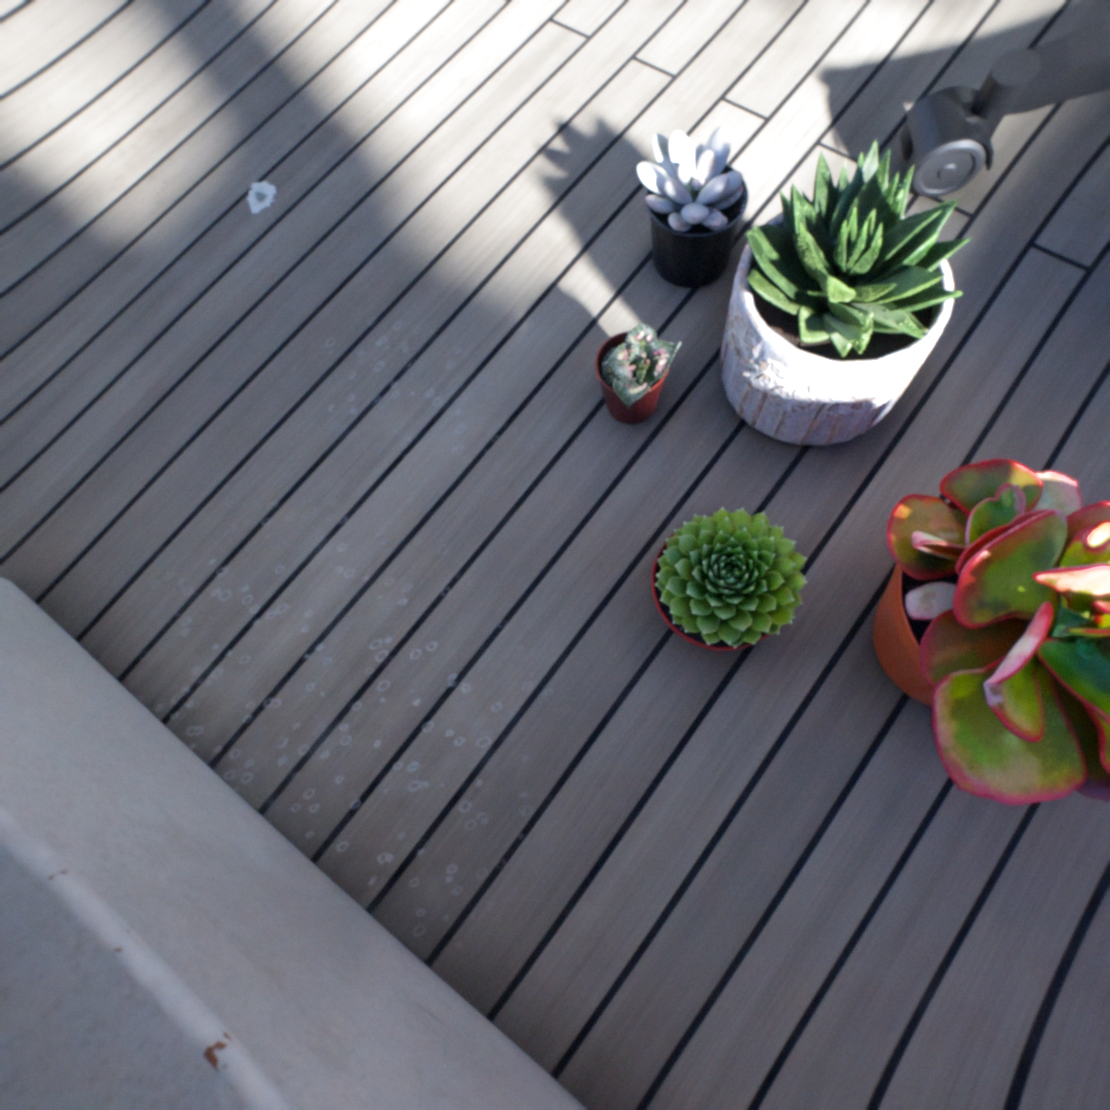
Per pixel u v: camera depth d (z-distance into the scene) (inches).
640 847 19.15
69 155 28.60
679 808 19.39
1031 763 14.19
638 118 27.25
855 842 18.82
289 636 21.69
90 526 23.35
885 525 21.50
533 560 21.93
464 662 21.06
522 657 20.99
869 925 18.17
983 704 14.73
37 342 25.88
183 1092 10.53
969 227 24.67
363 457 23.46
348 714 20.82
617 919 18.64
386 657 21.28
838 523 21.62
